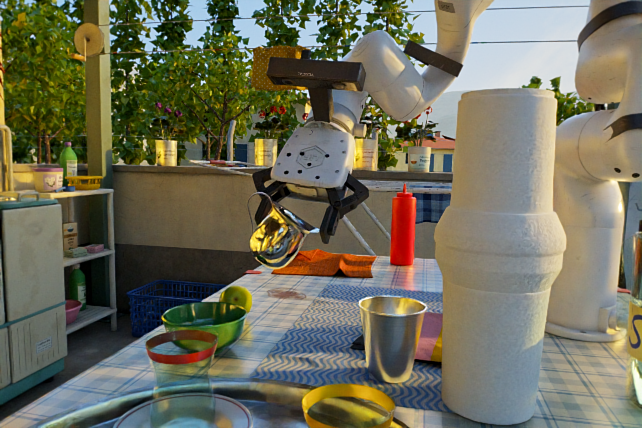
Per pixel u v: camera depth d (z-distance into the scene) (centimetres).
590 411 47.5
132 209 302.3
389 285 95.9
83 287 272.8
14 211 186.0
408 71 69.8
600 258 66.8
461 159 44.8
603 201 66.8
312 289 91.6
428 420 45.4
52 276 207.0
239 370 55.4
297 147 67.9
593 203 66.7
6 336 184.5
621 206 67.5
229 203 288.4
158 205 298.2
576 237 67.6
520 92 41.5
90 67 281.4
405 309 56.6
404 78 69.6
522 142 41.6
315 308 79.4
